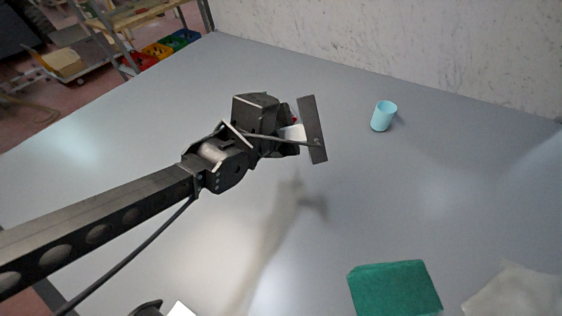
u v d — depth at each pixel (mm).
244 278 533
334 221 614
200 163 278
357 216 621
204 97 977
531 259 542
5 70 2897
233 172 306
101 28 1502
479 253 554
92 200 191
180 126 866
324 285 519
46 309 1254
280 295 509
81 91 2560
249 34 1287
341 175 707
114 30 1489
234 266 550
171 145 806
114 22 1553
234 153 294
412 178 693
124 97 992
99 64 2657
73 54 2590
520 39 730
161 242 591
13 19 2754
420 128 826
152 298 512
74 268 556
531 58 749
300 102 356
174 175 246
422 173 704
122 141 824
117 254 575
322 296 506
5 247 143
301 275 534
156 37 3390
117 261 564
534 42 718
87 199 191
